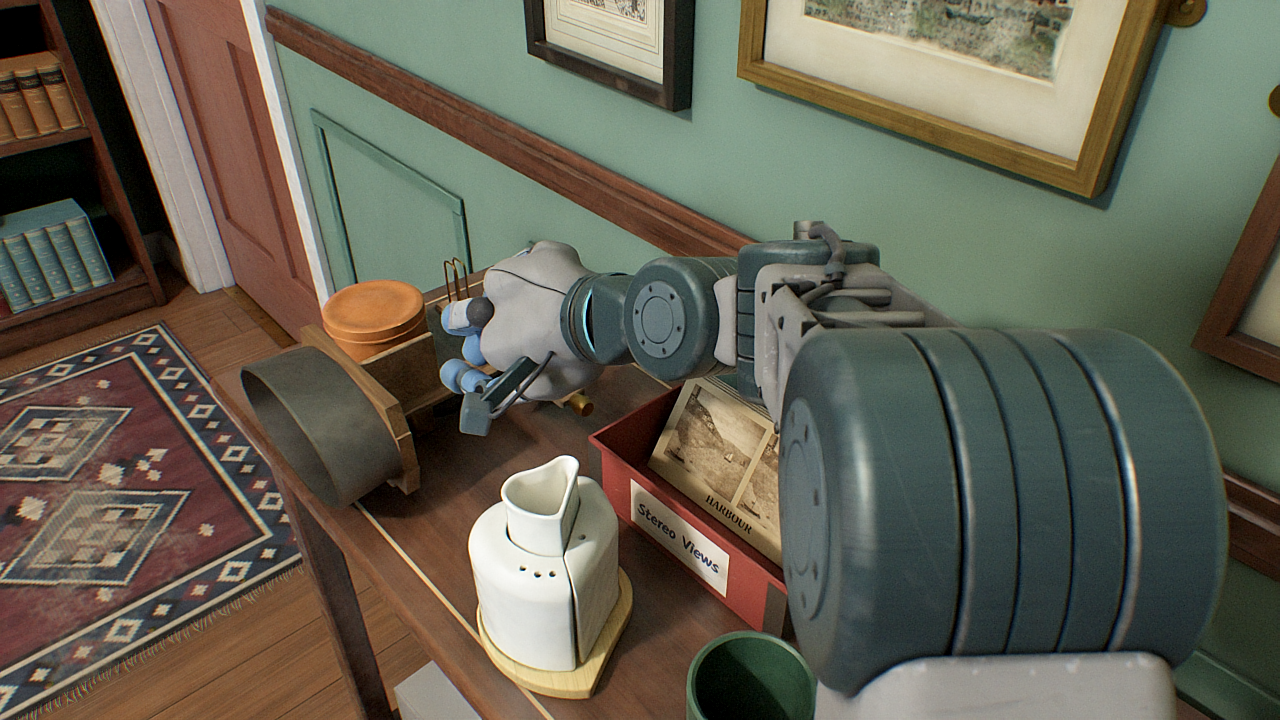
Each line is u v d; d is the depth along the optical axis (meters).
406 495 0.689
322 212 1.458
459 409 0.763
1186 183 0.459
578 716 0.539
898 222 0.605
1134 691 0.198
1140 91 0.457
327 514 0.672
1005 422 0.199
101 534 1.691
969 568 0.191
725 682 0.508
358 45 1.109
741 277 0.432
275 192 1.898
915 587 0.190
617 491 0.661
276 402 0.724
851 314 0.338
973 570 0.191
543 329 0.556
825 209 0.649
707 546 0.595
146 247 2.494
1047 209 0.521
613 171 0.816
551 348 0.560
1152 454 0.195
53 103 1.998
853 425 0.197
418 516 0.671
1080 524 0.191
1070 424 0.197
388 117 1.129
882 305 0.385
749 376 0.430
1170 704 0.200
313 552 0.916
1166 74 0.445
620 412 0.777
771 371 0.387
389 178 1.204
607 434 0.672
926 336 0.223
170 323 2.286
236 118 1.848
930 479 0.191
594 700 0.548
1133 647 0.200
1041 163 0.491
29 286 2.128
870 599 0.191
